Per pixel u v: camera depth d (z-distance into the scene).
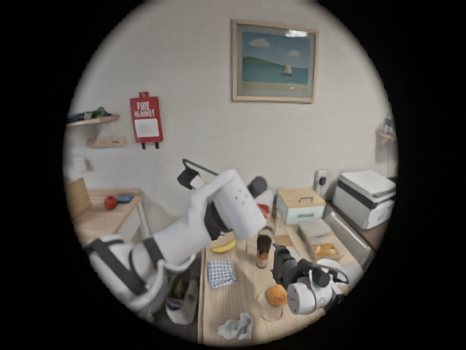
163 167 0.996
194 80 0.853
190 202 0.265
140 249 0.231
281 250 0.494
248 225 0.258
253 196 0.314
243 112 0.938
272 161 1.063
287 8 0.766
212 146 0.986
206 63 0.831
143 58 0.783
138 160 0.963
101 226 0.722
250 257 0.742
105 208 0.867
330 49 0.860
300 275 0.366
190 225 0.250
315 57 0.853
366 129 1.063
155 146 0.927
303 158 1.081
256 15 0.771
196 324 0.980
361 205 0.870
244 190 0.286
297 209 0.905
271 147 1.029
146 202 1.064
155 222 1.125
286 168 1.092
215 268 0.665
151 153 0.958
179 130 0.933
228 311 0.515
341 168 1.146
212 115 0.925
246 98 0.895
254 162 1.051
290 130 1.005
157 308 1.061
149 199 1.059
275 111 0.956
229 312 0.512
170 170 1.008
